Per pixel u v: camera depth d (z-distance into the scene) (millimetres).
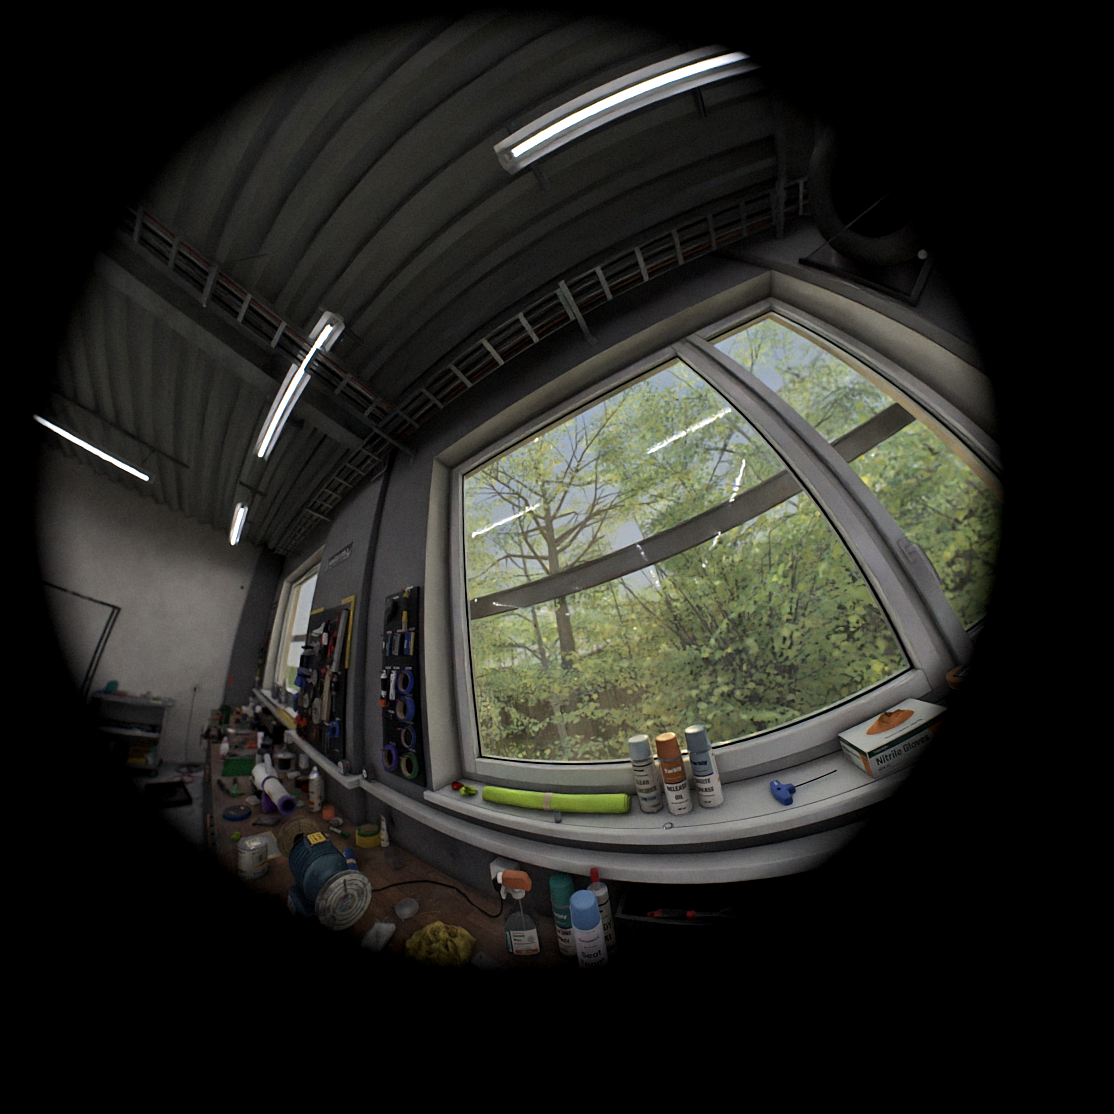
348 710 918
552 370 1343
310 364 1148
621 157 774
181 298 702
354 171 687
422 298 1387
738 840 182
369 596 1347
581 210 1006
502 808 469
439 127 588
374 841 455
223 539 2879
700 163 726
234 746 858
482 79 425
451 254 1195
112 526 1342
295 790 672
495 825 430
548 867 281
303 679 1297
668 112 511
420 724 744
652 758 426
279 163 503
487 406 1545
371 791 616
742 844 173
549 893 252
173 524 2179
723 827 209
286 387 1248
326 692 1011
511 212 1037
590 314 1441
